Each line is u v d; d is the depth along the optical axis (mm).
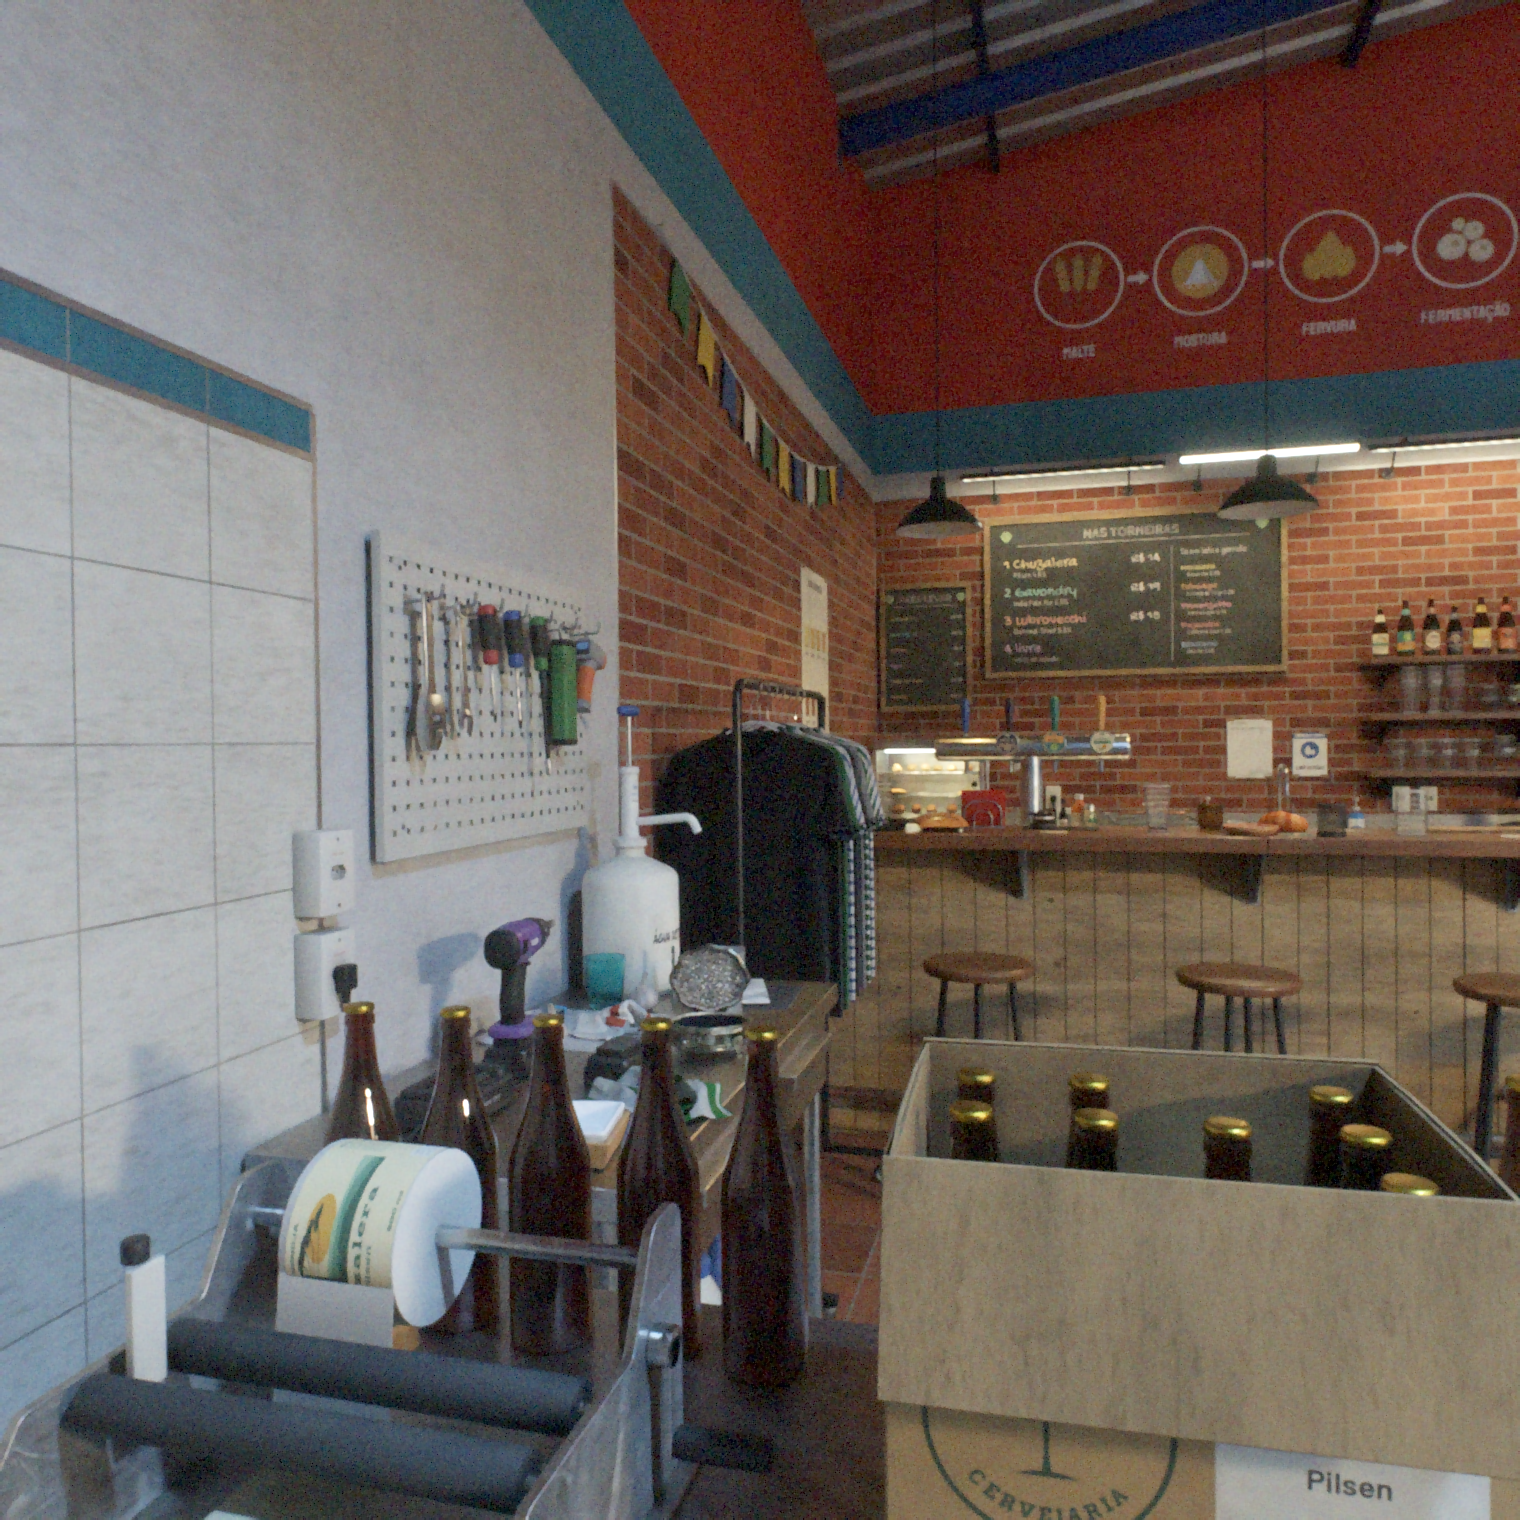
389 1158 838
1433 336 5456
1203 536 5731
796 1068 1967
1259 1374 557
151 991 1294
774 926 2752
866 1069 3933
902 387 6146
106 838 1235
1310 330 5600
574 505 2418
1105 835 3481
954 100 5196
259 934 1467
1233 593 5697
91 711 1217
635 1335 746
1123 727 5863
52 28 1177
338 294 1637
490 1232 831
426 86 1868
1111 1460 601
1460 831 3450
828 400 5028
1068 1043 3750
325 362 1607
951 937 3849
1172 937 3660
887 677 6173
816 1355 974
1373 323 5525
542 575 2268
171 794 1325
